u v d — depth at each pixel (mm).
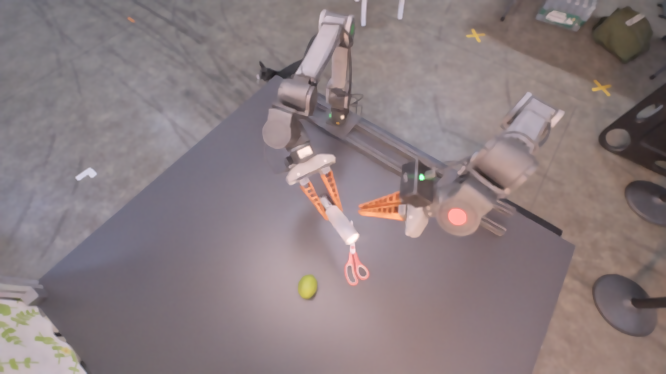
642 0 2679
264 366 744
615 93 2135
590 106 2075
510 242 899
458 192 364
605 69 2252
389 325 790
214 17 2525
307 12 2566
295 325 789
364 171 1014
